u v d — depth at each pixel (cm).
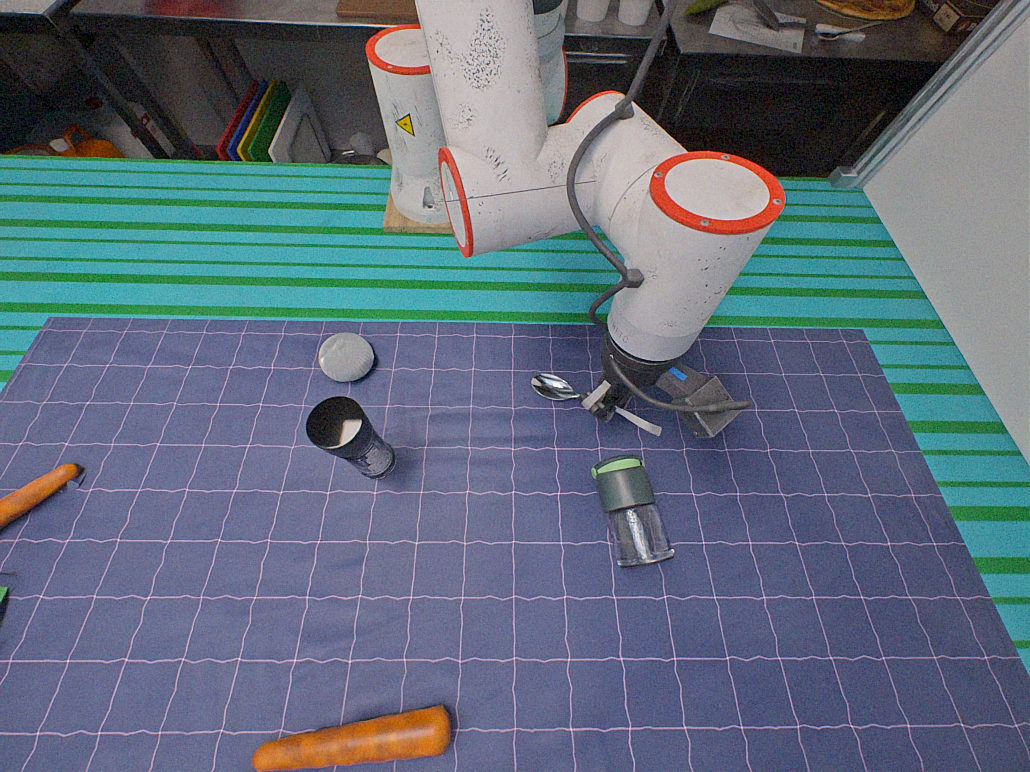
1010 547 45.7
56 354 53.1
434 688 38.1
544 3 43.1
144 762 35.1
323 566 42.6
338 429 34.3
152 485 45.8
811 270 64.2
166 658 38.5
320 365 51.2
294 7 98.2
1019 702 39.0
